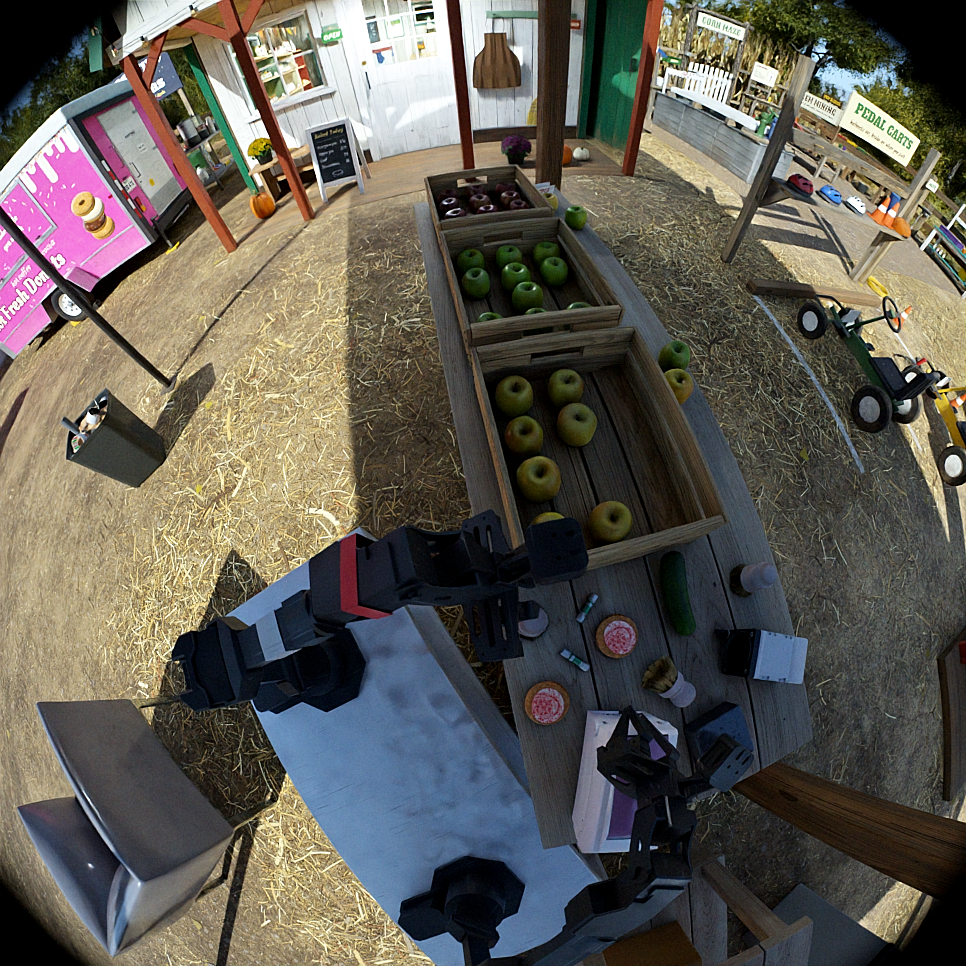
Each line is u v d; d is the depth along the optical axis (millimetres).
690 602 570
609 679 538
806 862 703
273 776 1050
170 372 1887
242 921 740
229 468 1552
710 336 1667
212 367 1837
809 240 2161
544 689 529
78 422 1200
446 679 704
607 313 661
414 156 2846
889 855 181
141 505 1525
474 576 283
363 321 1827
